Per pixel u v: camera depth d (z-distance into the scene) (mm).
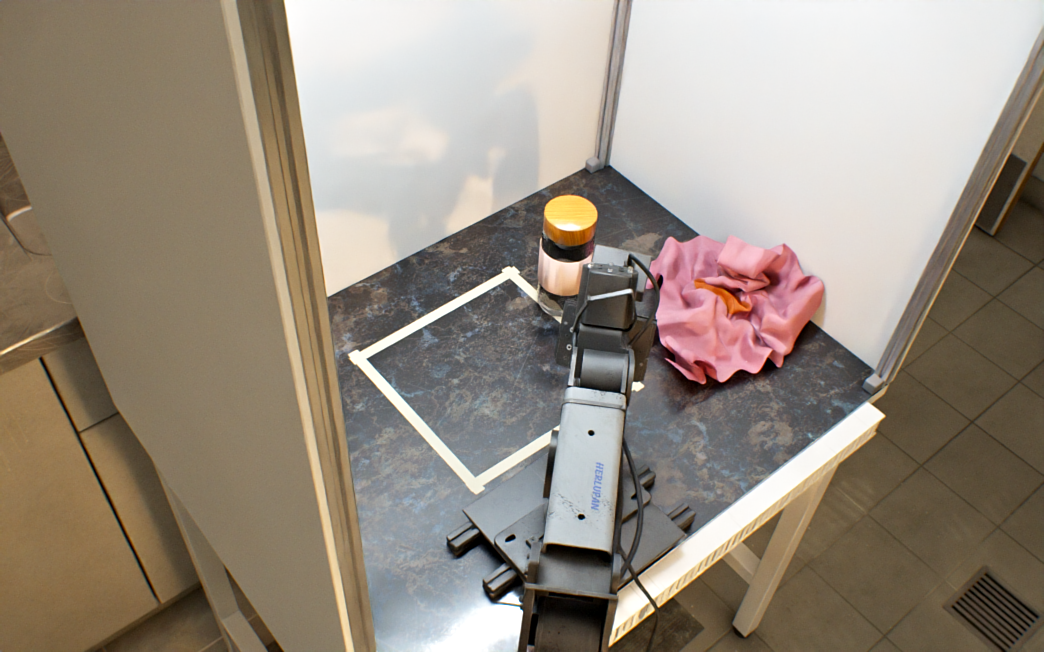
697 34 1404
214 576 1648
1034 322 2615
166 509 1696
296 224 479
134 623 1948
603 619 897
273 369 570
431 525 1232
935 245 1249
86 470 1514
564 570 877
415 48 1284
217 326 632
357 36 1212
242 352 611
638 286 1130
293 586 861
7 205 1678
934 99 1157
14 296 1307
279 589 932
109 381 1249
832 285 1420
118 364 1104
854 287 1389
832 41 1231
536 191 1648
